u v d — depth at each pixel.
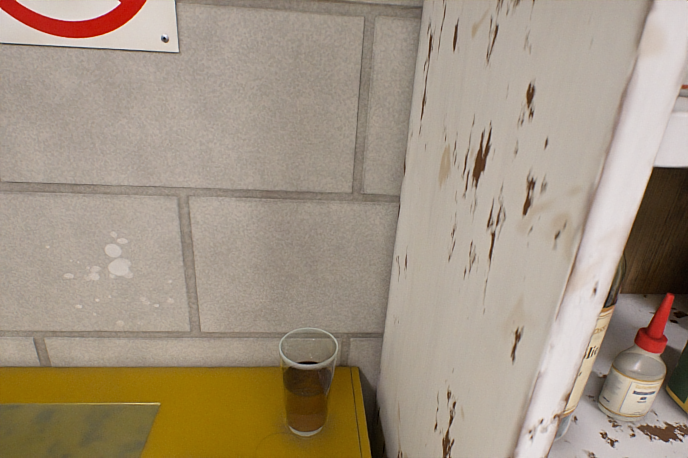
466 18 0.312
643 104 0.156
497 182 0.256
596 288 0.189
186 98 0.456
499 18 0.258
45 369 0.572
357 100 0.471
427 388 0.385
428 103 0.405
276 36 0.438
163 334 0.576
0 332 0.555
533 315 0.212
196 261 0.533
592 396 0.412
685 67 0.152
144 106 0.456
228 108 0.463
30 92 0.441
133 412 0.520
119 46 0.427
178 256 0.529
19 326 0.552
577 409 0.396
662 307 0.352
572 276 0.185
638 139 0.162
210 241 0.524
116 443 0.480
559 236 0.192
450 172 0.339
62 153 0.468
